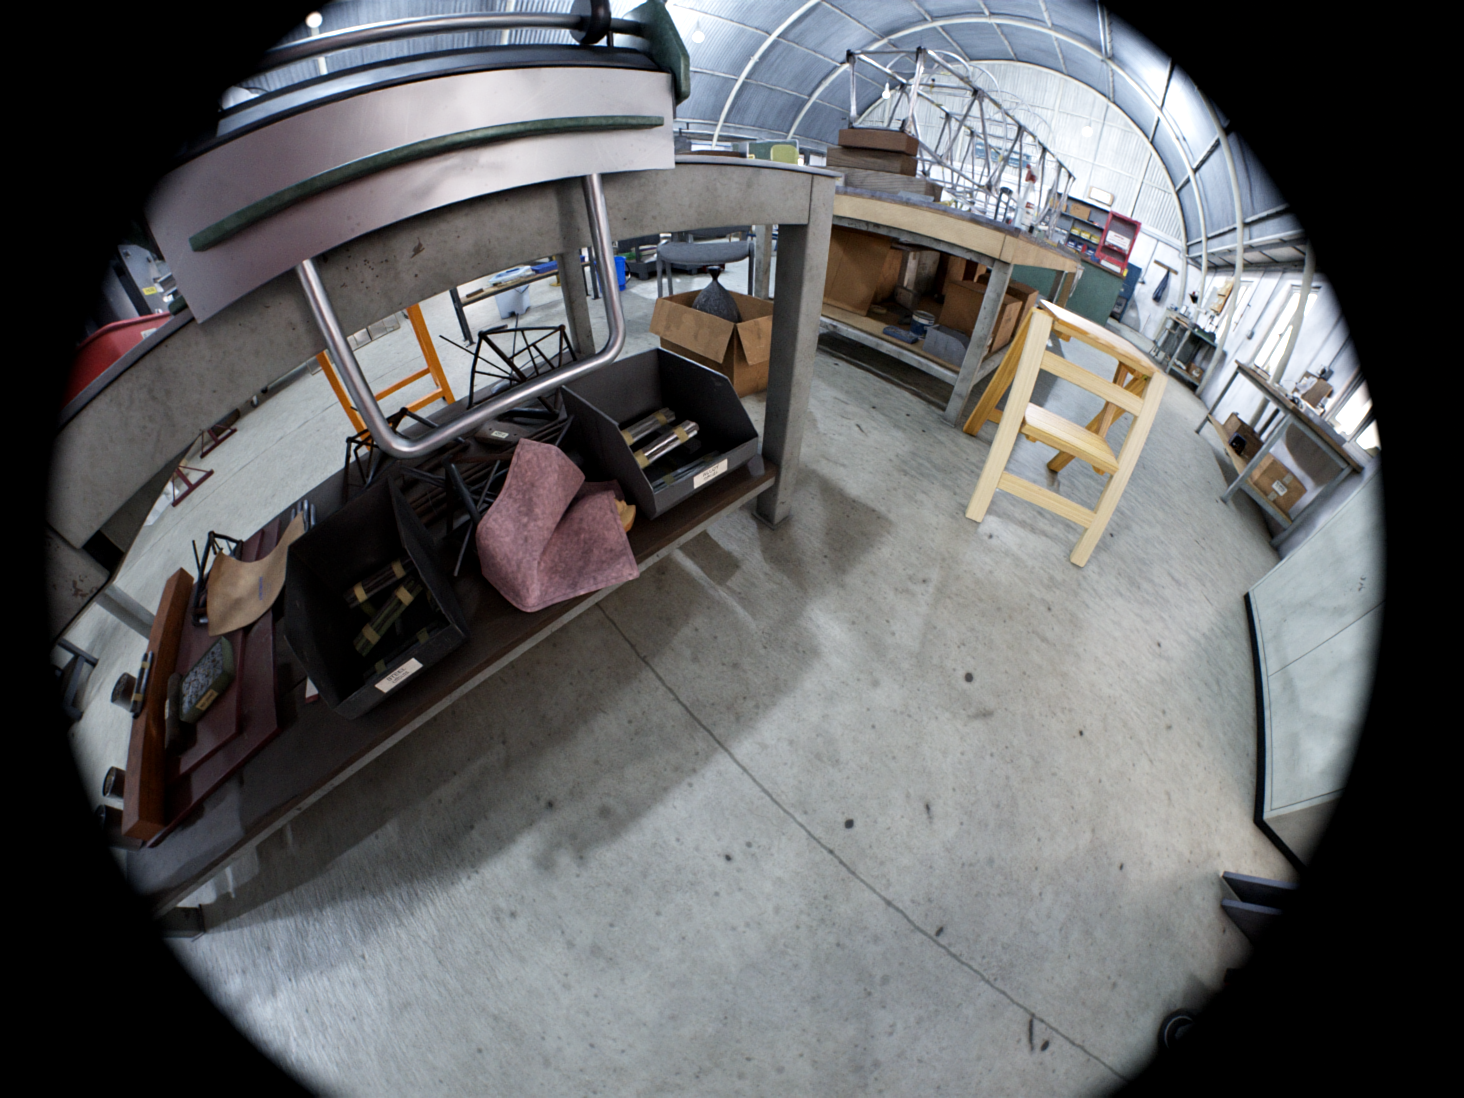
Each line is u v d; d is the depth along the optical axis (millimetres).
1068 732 678
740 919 520
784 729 752
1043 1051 241
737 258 1704
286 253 133
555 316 2420
